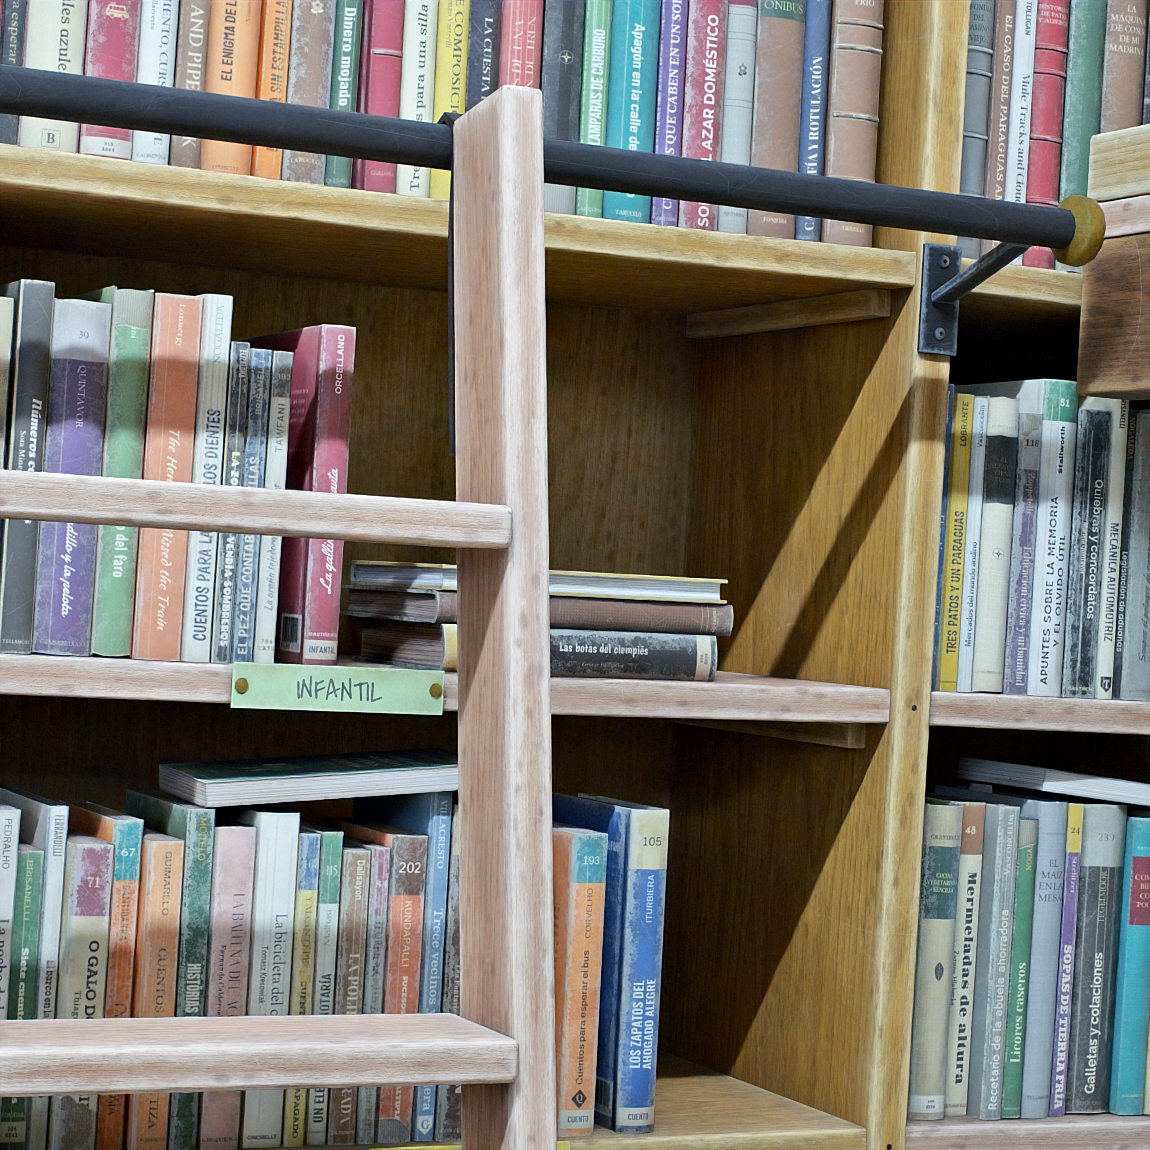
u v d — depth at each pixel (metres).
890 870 1.820
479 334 1.508
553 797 1.874
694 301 1.991
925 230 1.709
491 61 1.724
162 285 1.920
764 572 1.988
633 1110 1.767
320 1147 1.673
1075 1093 1.928
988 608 1.879
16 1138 1.610
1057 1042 1.914
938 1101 1.869
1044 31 1.888
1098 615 1.918
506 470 1.467
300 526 1.400
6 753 1.879
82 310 1.602
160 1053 1.326
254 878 1.659
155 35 1.635
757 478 2.005
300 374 1.700
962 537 1.871
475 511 1.442
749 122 1.809
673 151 1.784
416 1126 1.707
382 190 1.696
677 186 1.624
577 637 1.758
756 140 1.812
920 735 1.828
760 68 1.813
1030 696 1.876
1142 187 1.797
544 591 1.463
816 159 1.840
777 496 1.977
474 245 1.521
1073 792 1.921
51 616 1.599
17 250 1.876
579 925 1.748
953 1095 1.891
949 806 1.868
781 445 1.976
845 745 1.847
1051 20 1.889
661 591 1.791
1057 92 1.893
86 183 1.584
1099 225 1.741
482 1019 1.455
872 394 1.868
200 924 1.639
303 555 1.679
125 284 1.909
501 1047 1.404
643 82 1.773
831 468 1.911
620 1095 1.766
